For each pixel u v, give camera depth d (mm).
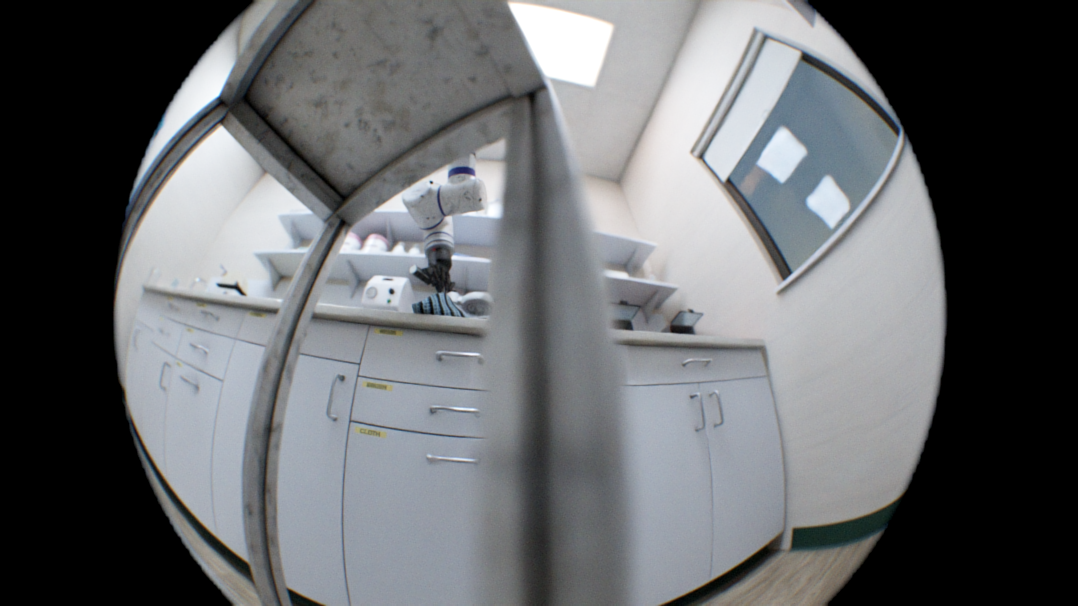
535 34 1158
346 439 465
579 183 105
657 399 651
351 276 1208
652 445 584
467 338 646
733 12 495
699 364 733
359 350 573
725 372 737
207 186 925
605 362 66
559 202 102
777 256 830
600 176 2258
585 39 1172
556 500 59
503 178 130
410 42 164
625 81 1439
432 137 267
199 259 1041
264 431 177
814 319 590
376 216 1306
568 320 76
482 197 710
